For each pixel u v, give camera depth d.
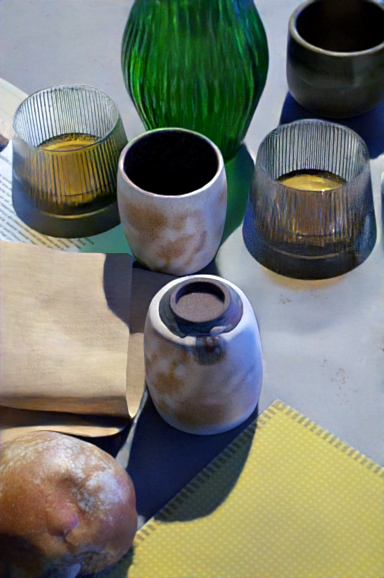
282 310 0.880
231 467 0.788
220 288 0.771
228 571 0.739
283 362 0.848
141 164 0.885
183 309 0.768
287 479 0.781
